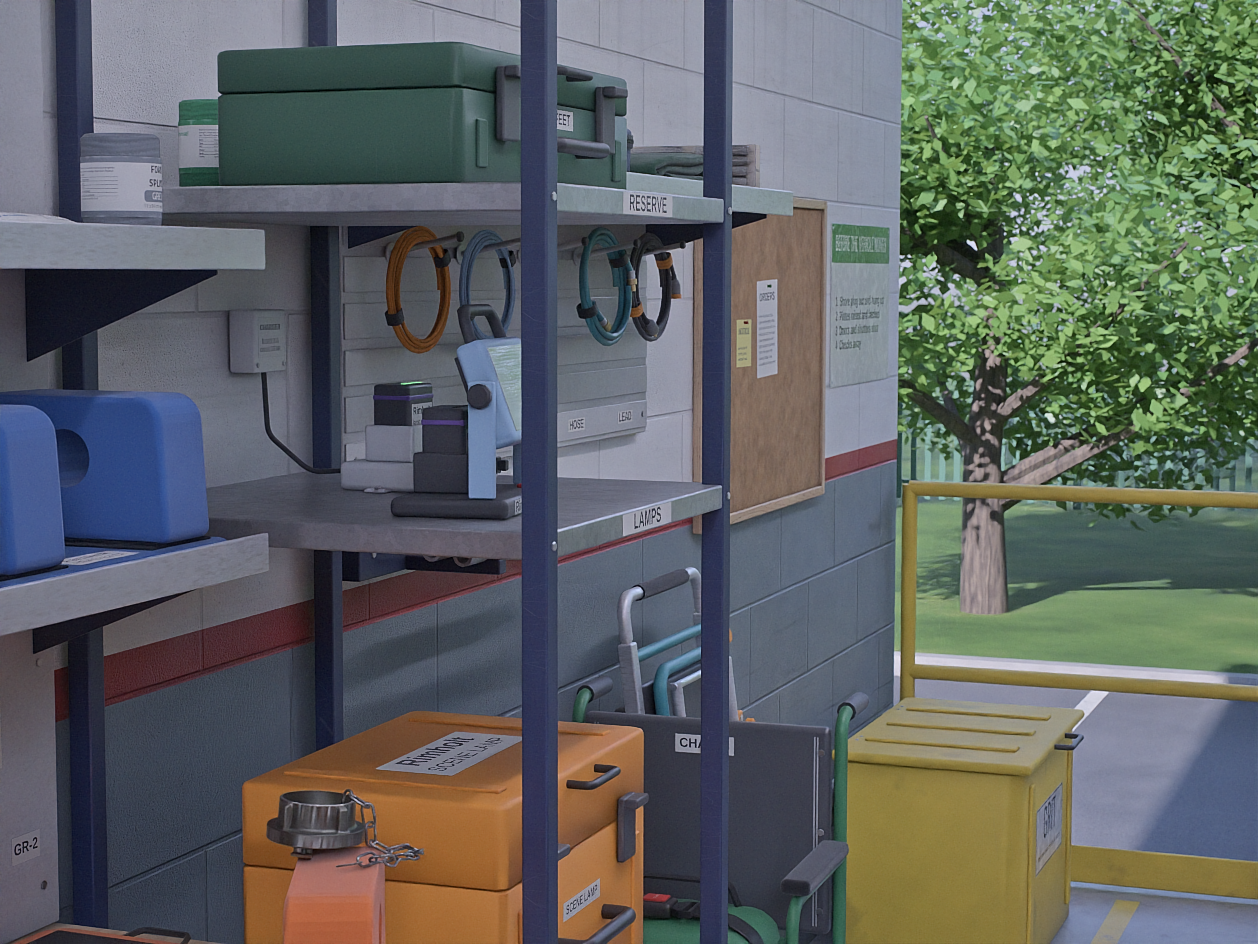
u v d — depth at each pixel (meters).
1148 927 5.603
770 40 4.937
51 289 2.406
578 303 3.885
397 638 3.329
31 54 2.416
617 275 3.925
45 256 1.996
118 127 2.611
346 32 3.120
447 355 3.403
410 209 2.336
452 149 2.366
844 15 5.488
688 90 4.447
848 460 5.657
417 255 3.304
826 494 5.478
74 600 2.054
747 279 4.791
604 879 2.732
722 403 2.829
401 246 3.137
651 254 4.067
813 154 5.277
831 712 5.585
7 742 2.416
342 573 3.112
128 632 2.665
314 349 3.032
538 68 2.269
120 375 2.632
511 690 3.728
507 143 2.474
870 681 5.935
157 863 2.740
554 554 2.327
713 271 2.819
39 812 2.474
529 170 2.282
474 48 2.387
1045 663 13.303
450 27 3.429
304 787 2.521
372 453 2.763
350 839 2.210
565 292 3.838
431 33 3.368
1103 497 5.858
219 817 2.872
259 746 2.961
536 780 2.334
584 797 2.658
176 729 2.770
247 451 2.907
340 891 2.098
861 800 5.190
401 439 2.747
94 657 2.531
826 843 3.561
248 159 2.454
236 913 2.920
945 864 5.130
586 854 2.671
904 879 5.168
